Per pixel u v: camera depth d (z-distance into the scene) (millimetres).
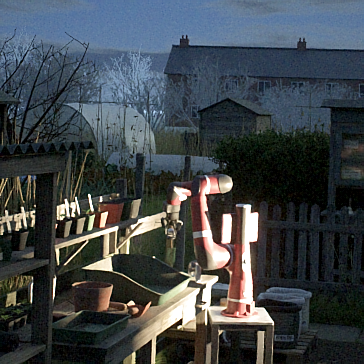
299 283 9080
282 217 10970
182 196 5743
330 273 9033
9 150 3242
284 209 10961
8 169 3424
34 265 3737
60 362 6574
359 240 8961
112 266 5300
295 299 7252
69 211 5252
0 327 4133
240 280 5338
